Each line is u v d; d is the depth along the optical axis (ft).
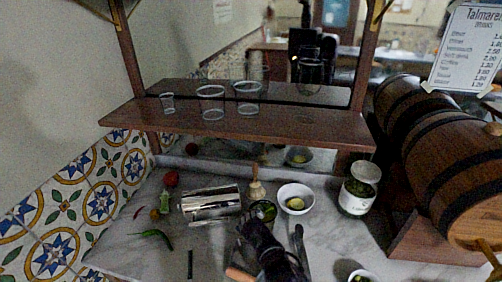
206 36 2.163
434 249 1.878
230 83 2.414
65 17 1.684
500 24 1.585
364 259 2.097
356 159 2.654
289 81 2.277
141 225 2.462
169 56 2.356
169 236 2.354
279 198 2.688
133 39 2.310
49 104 1.659
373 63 2.001
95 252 2.152
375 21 1.713
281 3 1.870
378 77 2.064
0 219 1.368
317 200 2.781
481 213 1.368
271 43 2.092
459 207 1.353
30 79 1.492
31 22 1.439
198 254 2.185
